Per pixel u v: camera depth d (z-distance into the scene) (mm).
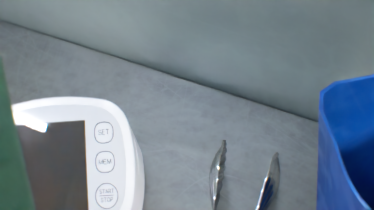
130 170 473
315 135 533
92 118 479
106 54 607
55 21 612
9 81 594
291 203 494
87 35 605
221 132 541
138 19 556
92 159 475
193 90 572
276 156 482
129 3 546
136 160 480
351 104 357
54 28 621
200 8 512
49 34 633
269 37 500
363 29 450
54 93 580
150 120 554
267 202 467
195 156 528
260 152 526
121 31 578
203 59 555
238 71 546
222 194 504
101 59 603
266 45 508
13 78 596
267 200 467
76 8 583
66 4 585
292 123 542
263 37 503
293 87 529
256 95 558
